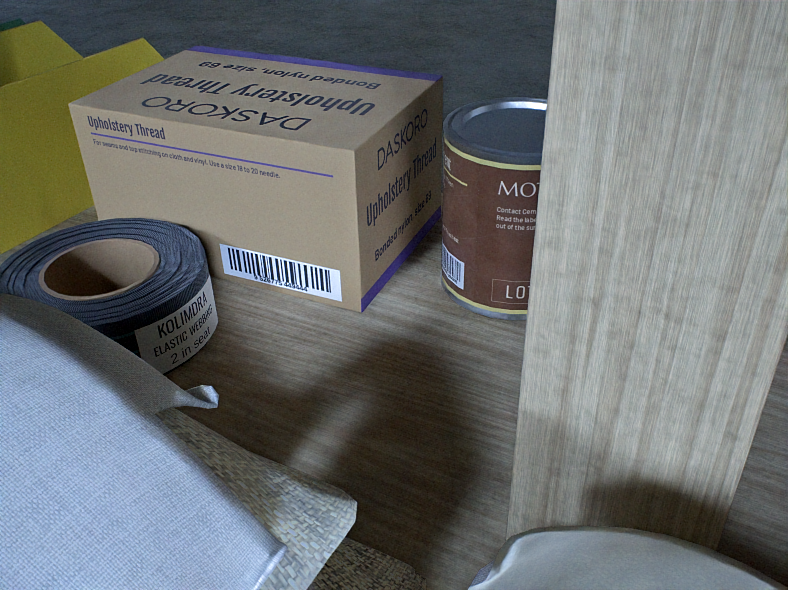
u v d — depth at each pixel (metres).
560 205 0.266
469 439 0.446
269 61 0.637
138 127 0.546
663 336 0.273
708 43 0.219
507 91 1.574
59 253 0.525
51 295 0.483
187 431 0.295
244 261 0.573
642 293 0.269
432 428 0.454
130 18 2.109
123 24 2.059
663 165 0.242
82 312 0.468
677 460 0.298
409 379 0.491
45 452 0.227
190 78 0.605
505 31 1.937
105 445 0.239
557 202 0.266
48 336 0.259
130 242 0.537
